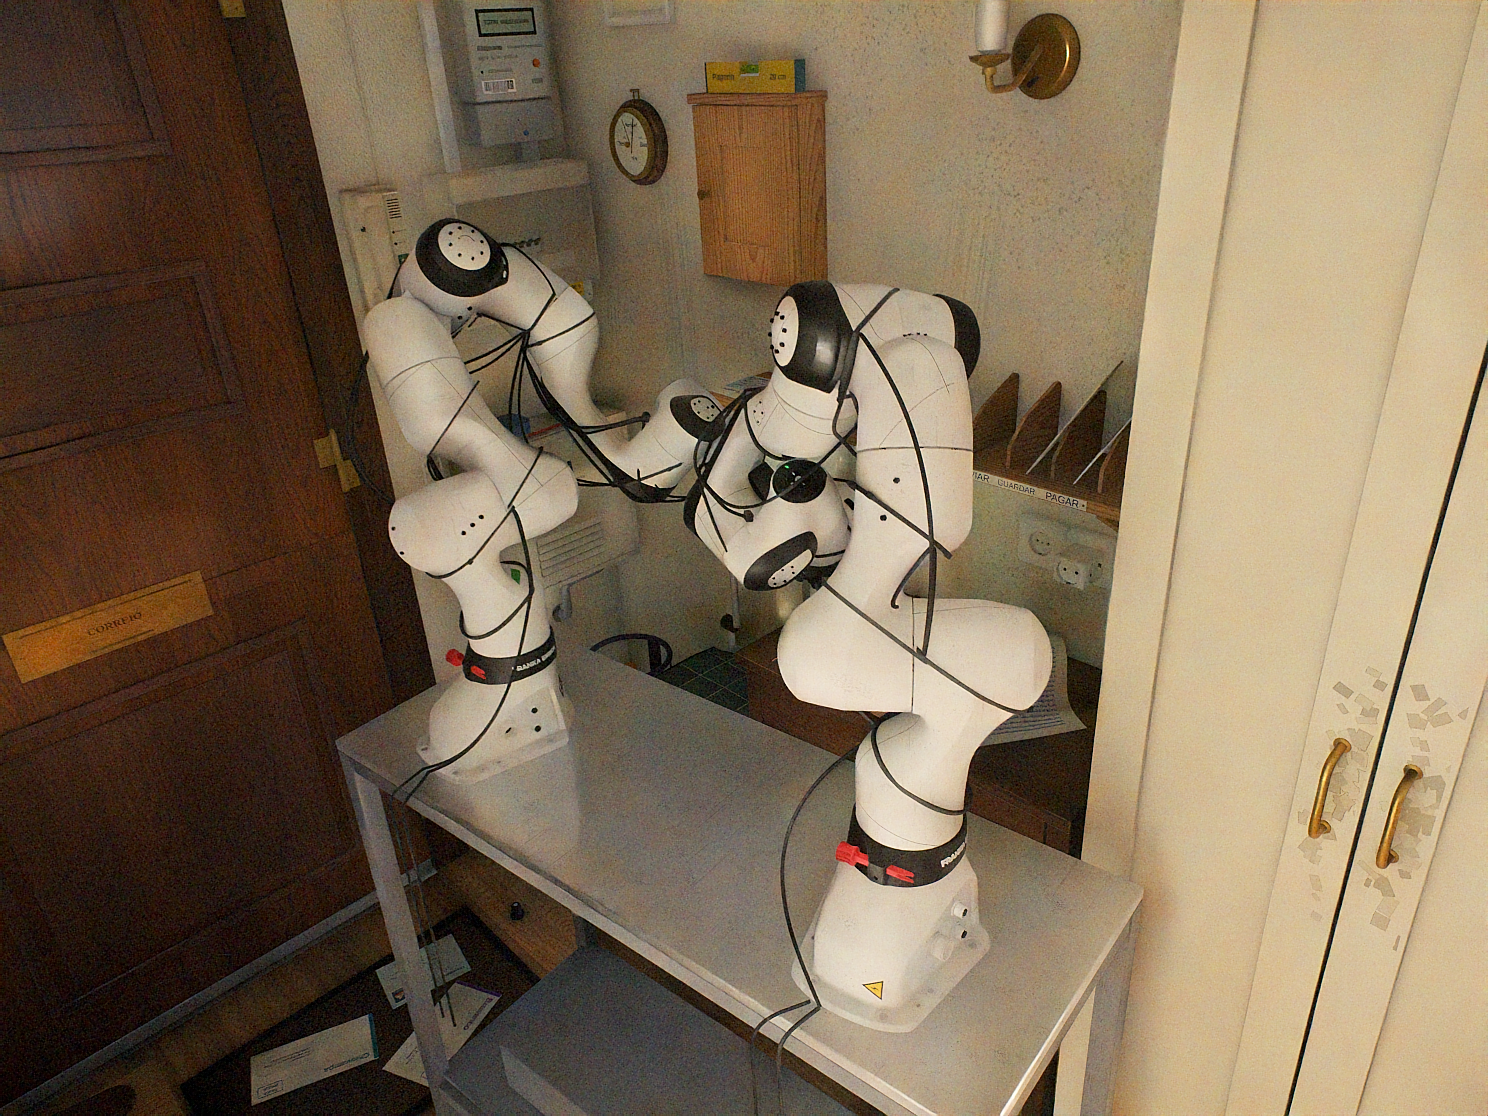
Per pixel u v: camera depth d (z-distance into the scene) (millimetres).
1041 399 1490
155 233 1694
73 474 1713
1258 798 1121
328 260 1891
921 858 1047
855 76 1603
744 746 1446
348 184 1889
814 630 979
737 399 1288
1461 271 824
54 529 1717
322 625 2087
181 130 1679
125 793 1915
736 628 2165
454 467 2175
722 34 1763
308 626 2068
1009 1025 1029
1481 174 795
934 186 1569
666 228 2033
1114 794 1247
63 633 1766
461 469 2155
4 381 1611
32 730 1777
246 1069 2016
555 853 1277
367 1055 2024
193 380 1791
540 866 1258
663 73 1894
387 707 2246
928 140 1550
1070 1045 1458
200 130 1697
